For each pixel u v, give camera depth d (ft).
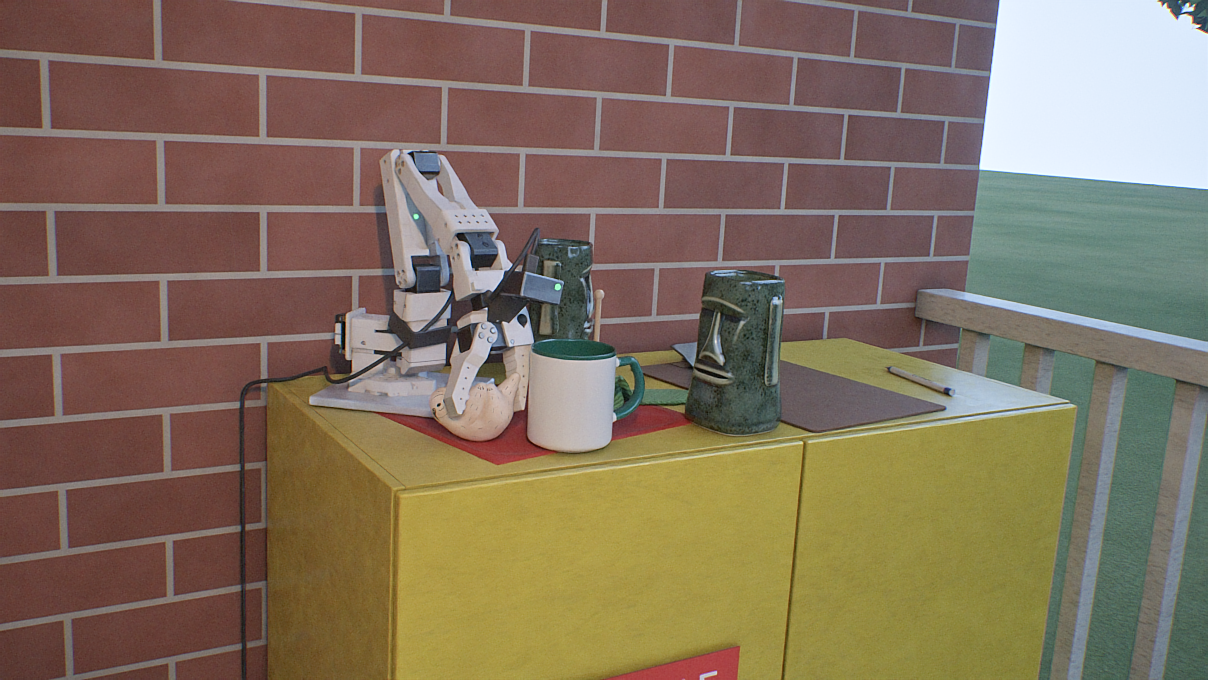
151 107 3.838
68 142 3.728
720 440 3.677
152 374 4.015
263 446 4.279
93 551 4.031
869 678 4.157
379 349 3.935
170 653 4.252
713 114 5.054
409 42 4.261
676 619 3.606
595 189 4.813
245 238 4.089
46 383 3.840
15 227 3.696
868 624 4.094
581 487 3.310
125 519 4.067
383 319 3.944
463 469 3.231
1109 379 5.078
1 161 3.638
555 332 4.358
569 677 3.427
